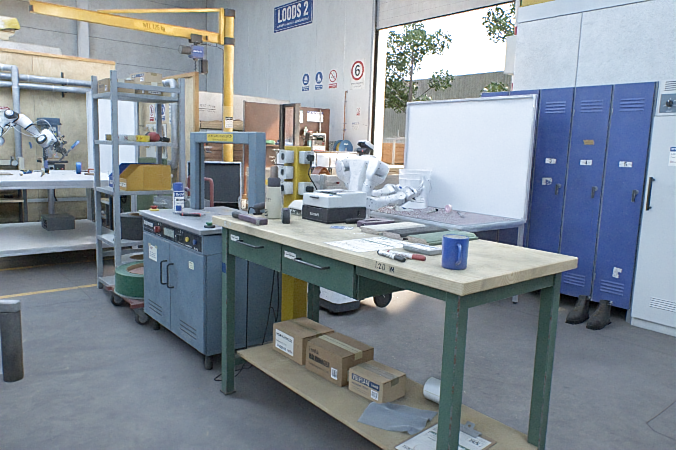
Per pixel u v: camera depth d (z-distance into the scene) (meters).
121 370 2.905
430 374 2.995
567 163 4.345
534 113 4.230
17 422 2.341
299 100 12.529
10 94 7.435
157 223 3.265
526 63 5.093
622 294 4.062
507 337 3.641
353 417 2.093
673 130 3.686
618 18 4.429
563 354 3.367
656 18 4.211
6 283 4.535
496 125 4.532
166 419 2.410
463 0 8.734
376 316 3.997
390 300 4.257
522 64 5.126
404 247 1.868
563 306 4.436
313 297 2.943
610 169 4.073
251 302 3.024
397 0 9.854
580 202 4.269
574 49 4.729
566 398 2.759
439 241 2.011
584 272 4.280
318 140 10.747
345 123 11.258
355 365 2.394
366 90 10.744
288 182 2.900
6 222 7.606
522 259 1.780
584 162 4.223
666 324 3.799
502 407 2.637
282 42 12.915
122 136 4.108
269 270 3.074
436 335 3.631
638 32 4.318
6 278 4.694
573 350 3.442
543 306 1.876
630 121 3.940
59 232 5.738
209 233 2.790
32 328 3.494
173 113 6.294
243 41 14.323
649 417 2.588
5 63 7.350
